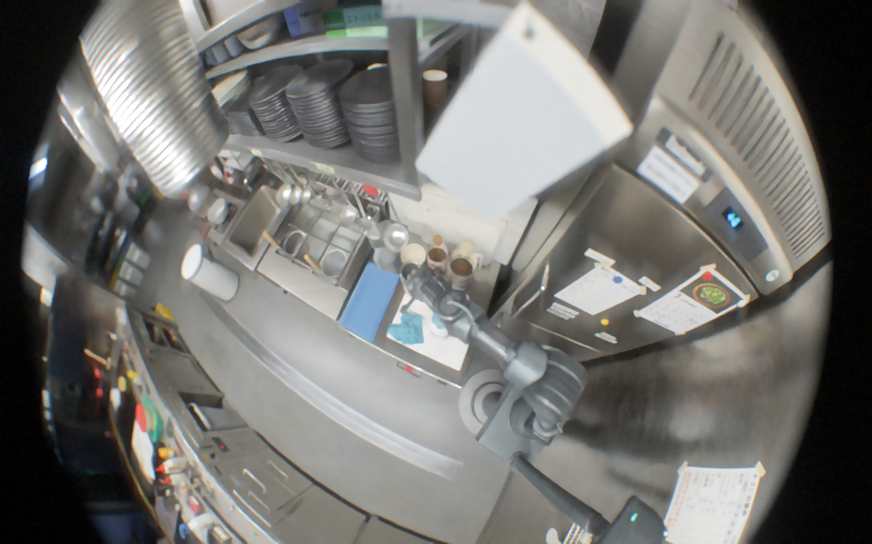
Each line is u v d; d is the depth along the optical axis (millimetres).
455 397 1631
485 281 1061
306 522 852
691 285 328
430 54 287
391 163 447
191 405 1073
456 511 1286
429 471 1423
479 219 932
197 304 1926
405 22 189
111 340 841
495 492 1331
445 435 1526
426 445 1501
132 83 75
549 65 154
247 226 1334
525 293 753
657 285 403
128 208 2217
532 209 803
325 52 579
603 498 510
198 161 225
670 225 279
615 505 435
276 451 1436
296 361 1737
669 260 332
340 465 1431
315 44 357
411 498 1338
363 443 1505
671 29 92
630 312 543
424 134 505
